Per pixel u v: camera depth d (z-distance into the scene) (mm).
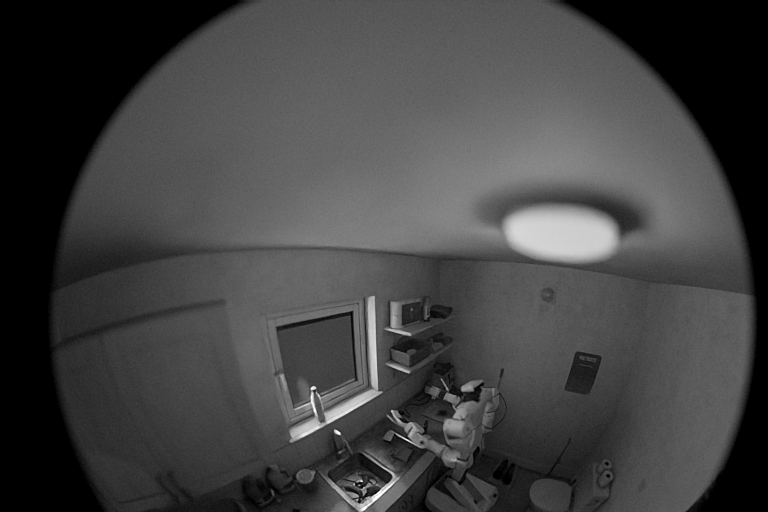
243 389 529
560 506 839
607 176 108
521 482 1561
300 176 205
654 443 367
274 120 88
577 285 1292
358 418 1455
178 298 480
